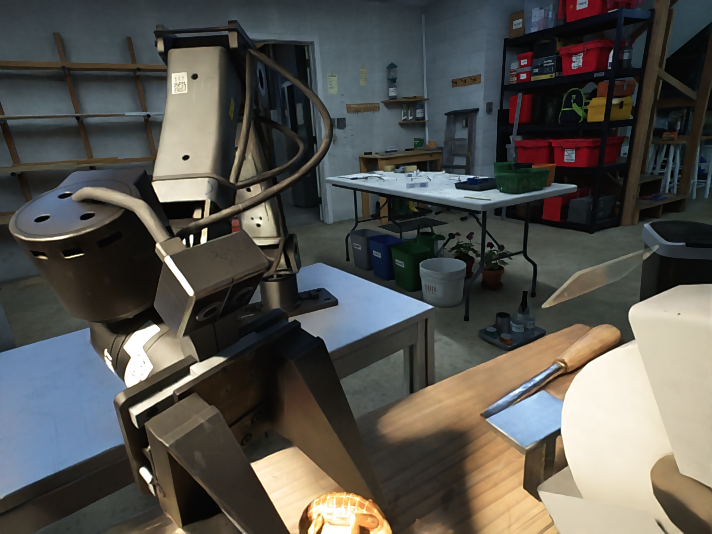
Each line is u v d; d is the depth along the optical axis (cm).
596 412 23.2
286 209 637.2
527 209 250.1
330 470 23.3
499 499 34.2
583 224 411.5
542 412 28.9
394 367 205.7
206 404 19.4
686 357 17.3
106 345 25.3
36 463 41.5
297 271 67.8
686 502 19.7
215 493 17.5
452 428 42.3
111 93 379.7
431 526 32.3
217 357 21.6
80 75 366.0
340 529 19.6
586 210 403.0
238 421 23.9
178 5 388.2
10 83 345.9
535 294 273.9
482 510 33.4
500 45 453.2
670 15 440.7
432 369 73.4
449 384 49.3
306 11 445.0
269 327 24.9
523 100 447.3
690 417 17.7
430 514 33.3
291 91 623.2
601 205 411.9
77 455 42.1
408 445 40.4
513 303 267.5
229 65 40.2
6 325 198.4
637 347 20.5
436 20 497.1
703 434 17.4
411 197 257.1
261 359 23.2
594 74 374.4
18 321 290.4
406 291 297.3
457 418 43.6
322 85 473.4
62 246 19.9
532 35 418.0
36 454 42.6
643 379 20.5
